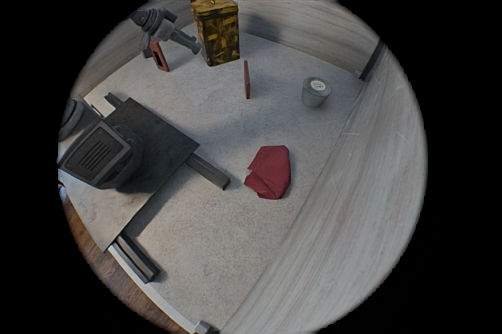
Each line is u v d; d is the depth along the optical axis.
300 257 0.247
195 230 0.469
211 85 0.741
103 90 0.773
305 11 0.679
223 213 0.490
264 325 0.186
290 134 0.610
